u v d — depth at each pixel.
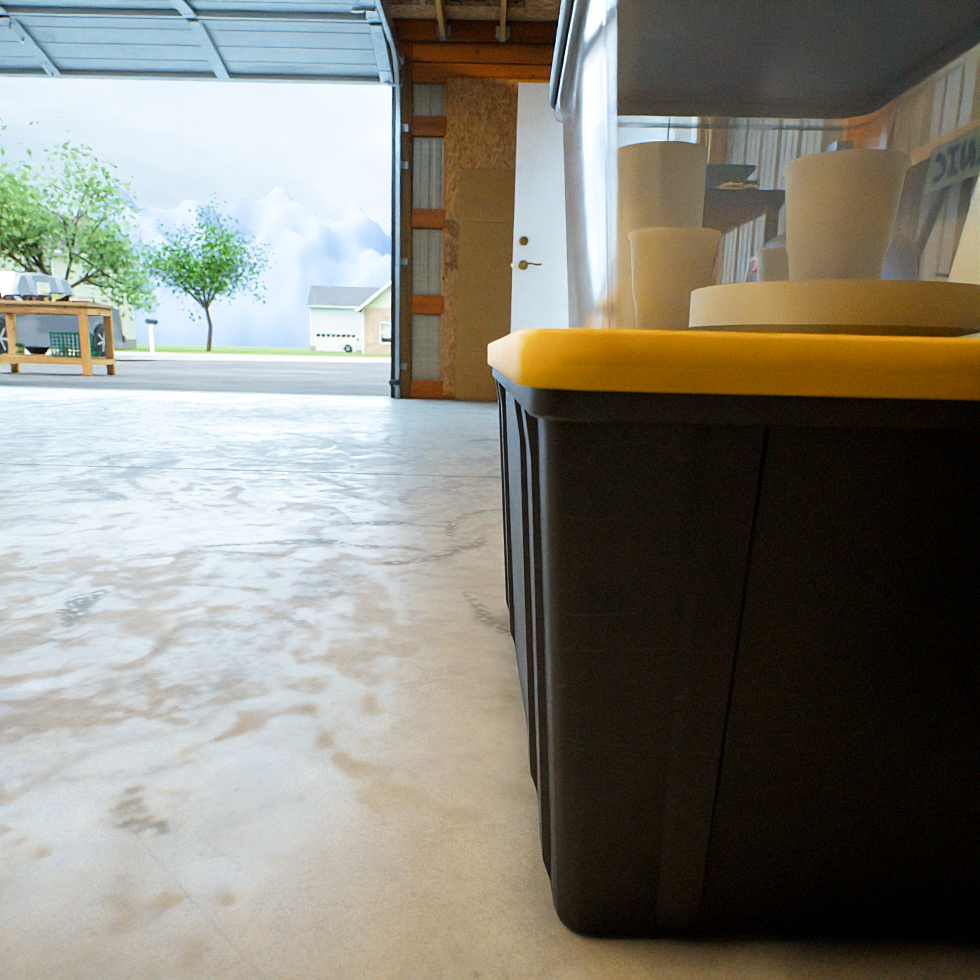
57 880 0.535
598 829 0.472
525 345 0.390
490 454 2.822
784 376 0.370
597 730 0.454
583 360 0.369
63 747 0.711
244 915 0.507
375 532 1.575
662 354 0.367
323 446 2.928
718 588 0.425
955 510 0.422
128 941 0.482
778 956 0.484
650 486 0.416
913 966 0.478
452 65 5.544
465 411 4.816
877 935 0.504
